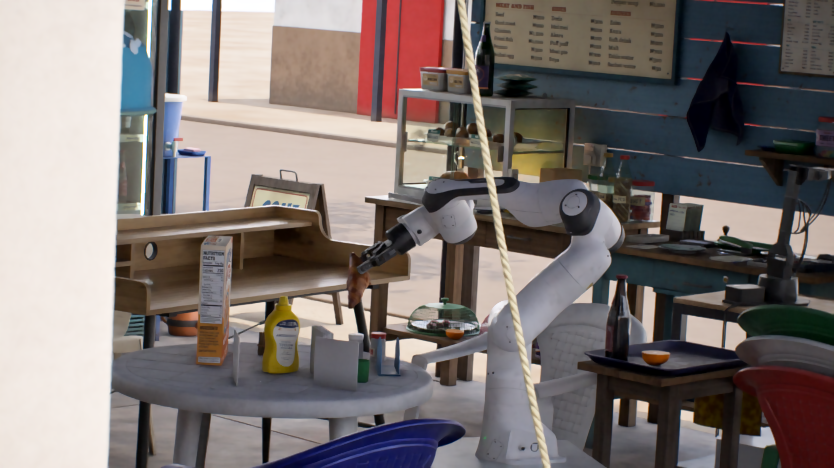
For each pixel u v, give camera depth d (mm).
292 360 5715
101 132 1079
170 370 5672
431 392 5706
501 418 5670
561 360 6475
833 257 7841
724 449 6006
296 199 10782
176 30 10754
